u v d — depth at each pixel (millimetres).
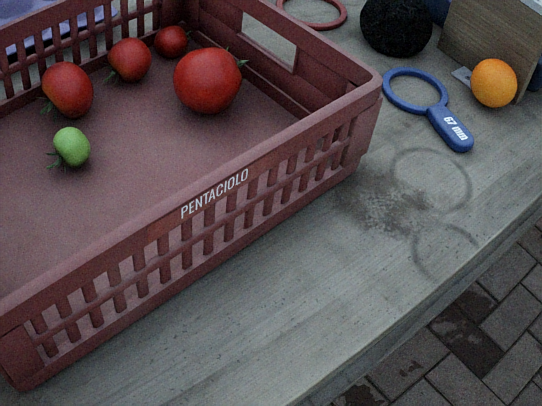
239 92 653
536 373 1357
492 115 695
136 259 411
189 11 684
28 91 598
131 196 541
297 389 445
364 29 741
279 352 465
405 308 503
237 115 627
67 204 527
